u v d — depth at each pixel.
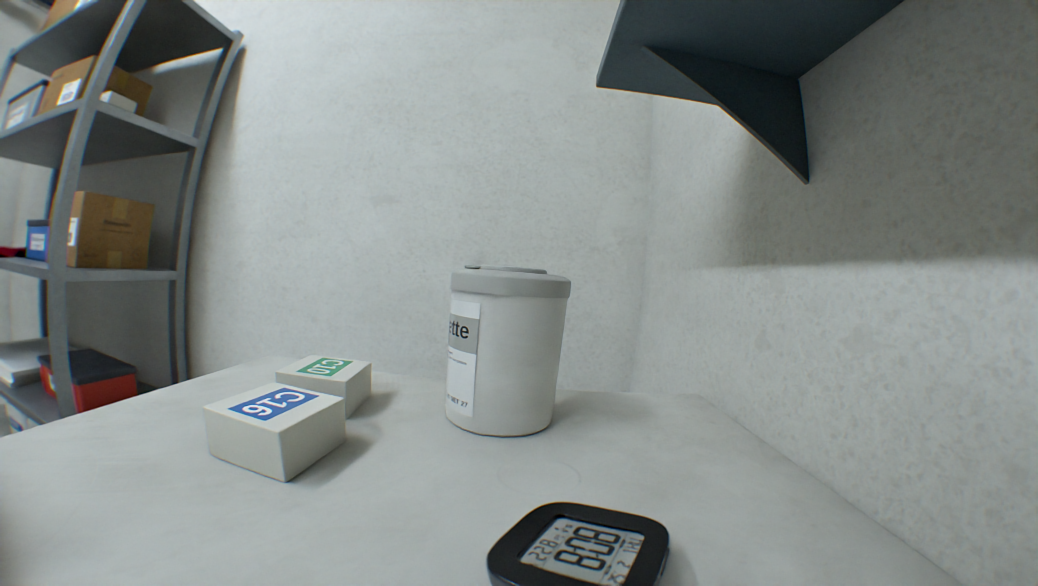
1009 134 0.108
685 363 0.587
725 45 0.288
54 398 0.547
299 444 0.223
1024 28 0.074
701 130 0.586
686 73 0.314
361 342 0.889
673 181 0.724
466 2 0.883
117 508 0.116
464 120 0.886
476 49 0.884
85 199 0.535
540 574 0.127
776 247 0.371
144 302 0.886
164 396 0.280
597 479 0.267
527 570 0.130
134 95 0.718
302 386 0.326
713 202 0.539
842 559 0.140
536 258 0.888
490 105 0.886
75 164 0.455
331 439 0.265
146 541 0.105
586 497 0.239
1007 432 0.100
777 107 0.314
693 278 0.597
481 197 0.887
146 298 0.886
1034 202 0.099
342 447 0.275
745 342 0.416
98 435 0.173
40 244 0.557
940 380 0.157
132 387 0.706
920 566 0.110
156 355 0.888
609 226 0.888
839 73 0.252
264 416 0.220
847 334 0.253
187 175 0.820
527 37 0.885
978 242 0.139
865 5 0.177
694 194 0.615
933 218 0.174
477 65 0.885
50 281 0.437
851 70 0.235
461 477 0.256
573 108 0.886
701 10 0.244
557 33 0.885
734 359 0.436
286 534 0.153
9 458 0.094
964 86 0.131
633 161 0.887
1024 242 0.107
